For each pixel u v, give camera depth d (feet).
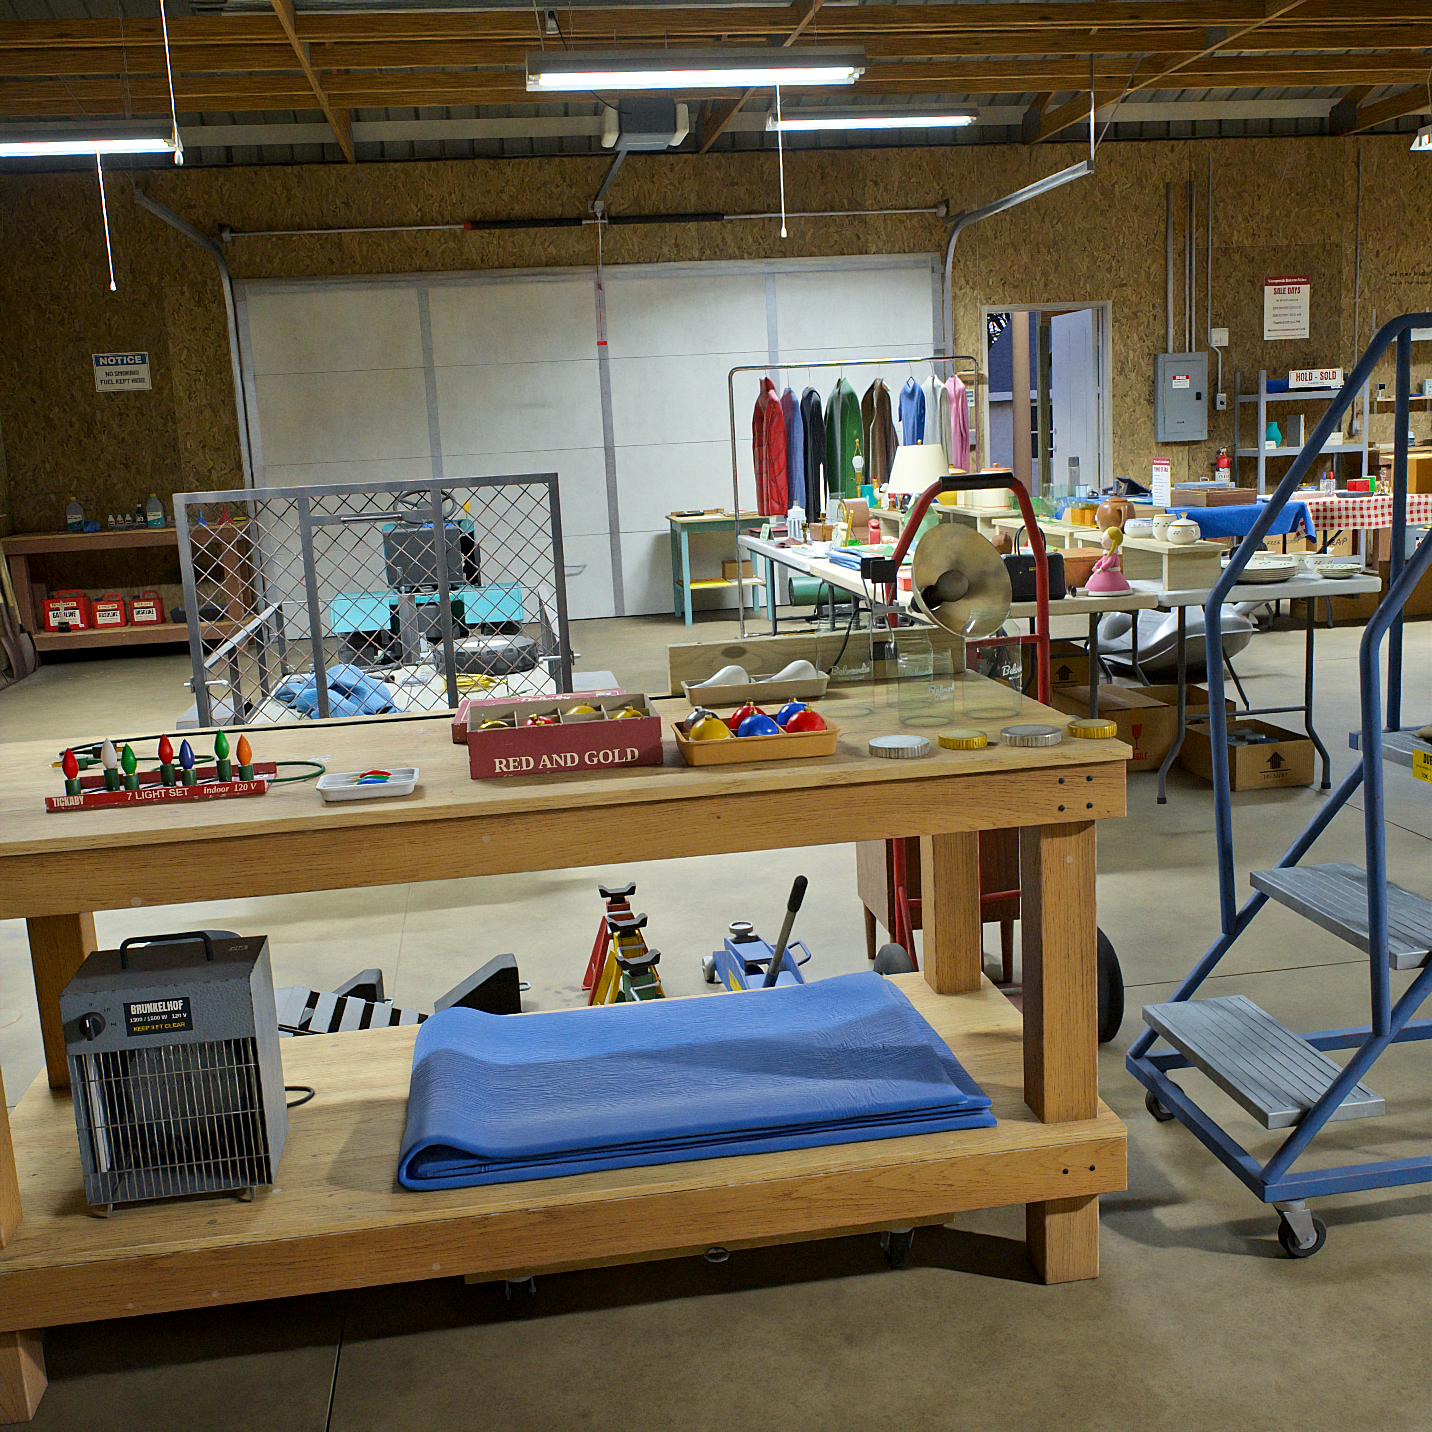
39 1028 12.100
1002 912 11.822
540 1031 8.948
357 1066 8.825
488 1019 9.089
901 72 28.331
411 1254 7.150
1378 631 7.387
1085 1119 7.693
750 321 35.646
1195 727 18.614
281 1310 7.969
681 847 7.003
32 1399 7.180
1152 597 15.961
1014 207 36.346
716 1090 8.027
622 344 35.305
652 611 36.480
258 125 33.987
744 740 7.233
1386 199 37.673
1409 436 37.829
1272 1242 8.113
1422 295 38.241
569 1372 7.316
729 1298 7.866
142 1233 7.057
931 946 9.488
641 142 24.346
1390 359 38.407
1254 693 23.088
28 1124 8.279
